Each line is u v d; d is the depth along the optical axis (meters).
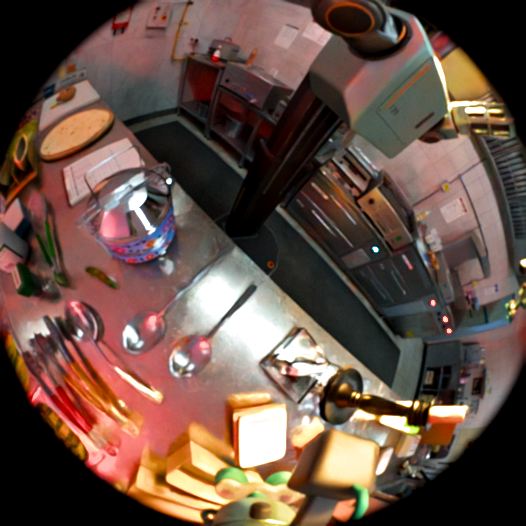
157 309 0.232
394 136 0.267
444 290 1.077
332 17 0.065
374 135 0.262
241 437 0.161
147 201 0.175
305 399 0.272
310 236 1.792
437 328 1.269
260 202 0.757
